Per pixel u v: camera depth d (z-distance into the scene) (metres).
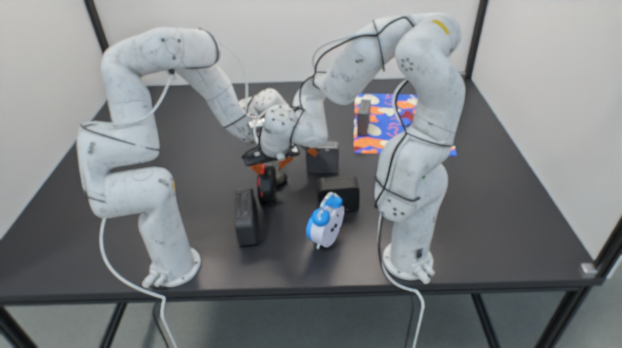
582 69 1.114
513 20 1.490
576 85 1.142
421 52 0.698
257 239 1.146
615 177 1.003
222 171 1.419
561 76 1.210
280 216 1.244
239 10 1.728
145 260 1.126
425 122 0.796
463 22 1.772
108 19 1.743
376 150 1.488
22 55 1.312
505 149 1.477
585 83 1.104
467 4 1.726
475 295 1.834
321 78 0.915
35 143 1.361
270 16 1.745
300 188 1.340
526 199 1.274
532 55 1.367
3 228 1.212
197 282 1.066
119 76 0.873
